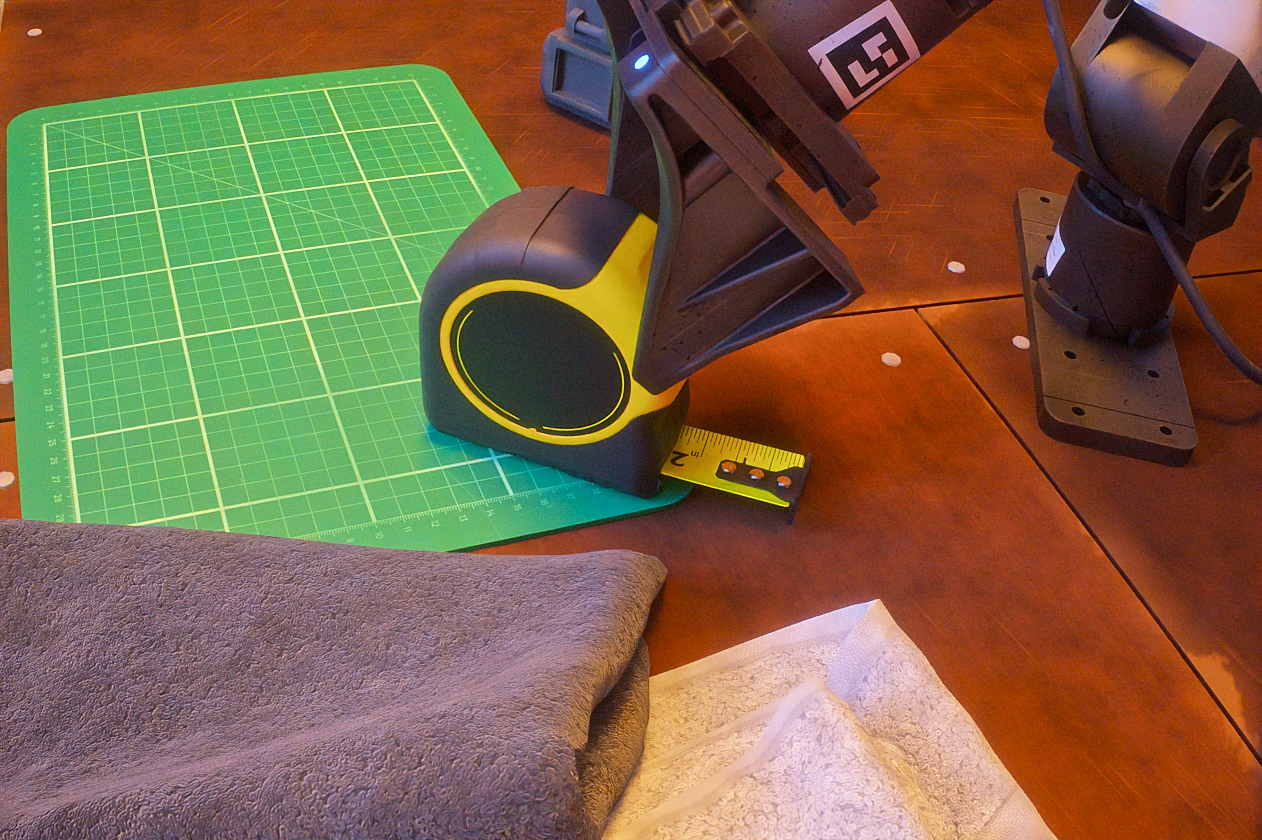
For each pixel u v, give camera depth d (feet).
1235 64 1.533
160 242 1.807
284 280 1.772
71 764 1.025
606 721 1.125
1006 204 2.219
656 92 1.087
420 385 1.639
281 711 1.086
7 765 1.035
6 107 2.077
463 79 2.314
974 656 1.420
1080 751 1.332
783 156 1.359
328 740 0.919
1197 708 1.395
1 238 1.786
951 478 1.645
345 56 2.337
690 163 1.177
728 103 1.147
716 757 1.096
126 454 1.477
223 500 1.443
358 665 1.128
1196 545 1.606
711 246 1.273
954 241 2.096
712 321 1.338
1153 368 1.837
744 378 1.747
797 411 1.708
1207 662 1.451
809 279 1.316
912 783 1.078
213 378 1.599
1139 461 1.722
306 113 2.139
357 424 1.569
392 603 1.182
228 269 1.777
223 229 1.850
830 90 1.225
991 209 2.197
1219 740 1.361
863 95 1.253
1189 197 1.654
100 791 0.908
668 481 1.563
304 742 0.927
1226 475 1.724
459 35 2.457
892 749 1.107
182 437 1.511
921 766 1.128
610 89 2.147
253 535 1.263
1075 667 1.424
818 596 1.462
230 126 2.080
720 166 1.169
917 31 1.202
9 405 1.523
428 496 1.492
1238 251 2.225
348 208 1.929
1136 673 1.426
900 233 2.091
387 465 1.522
